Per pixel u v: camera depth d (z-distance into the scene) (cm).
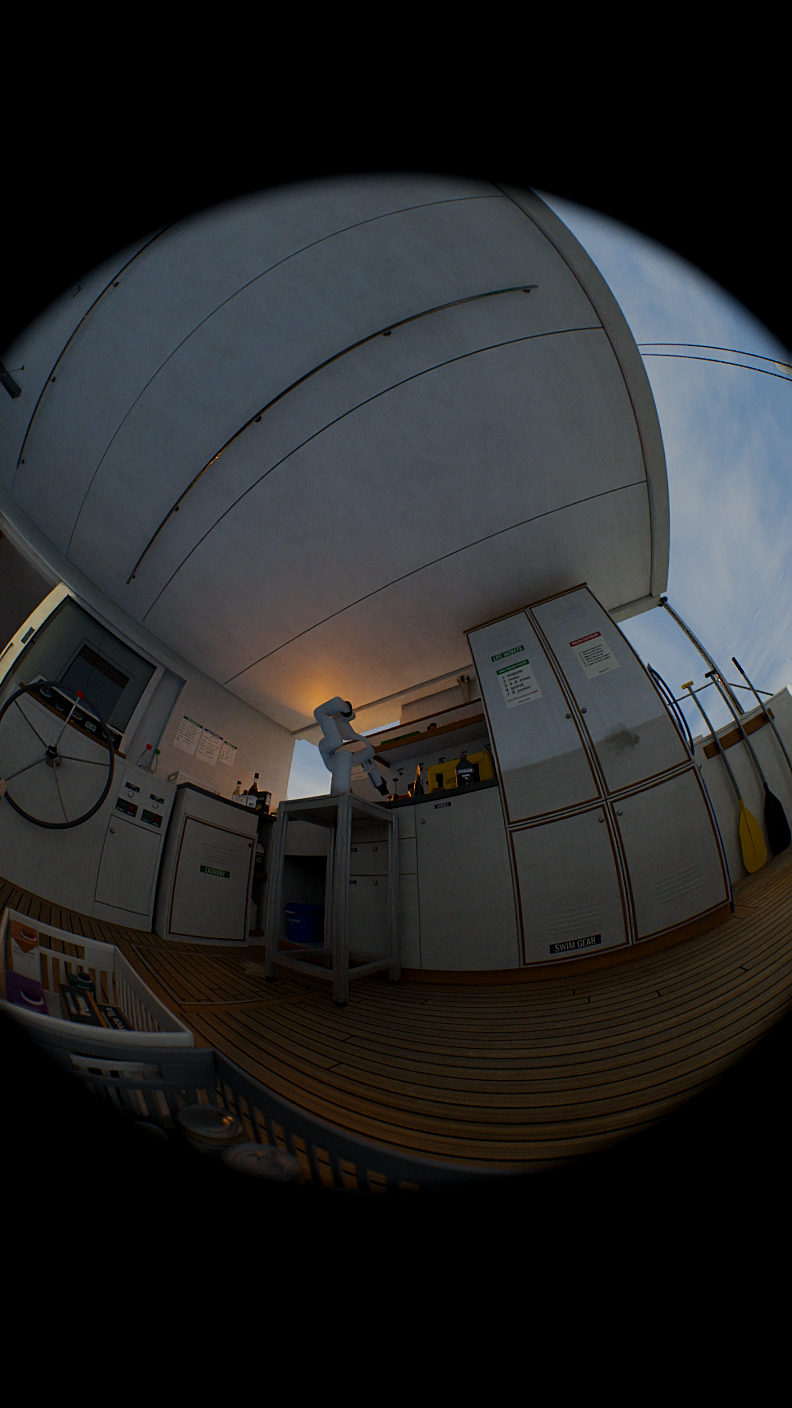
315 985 75.9
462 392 91.5
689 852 60.7
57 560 118.1
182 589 171.5
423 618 203.6
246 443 105.9
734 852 66.5
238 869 139.5
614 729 105.9
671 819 72.3
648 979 33.1
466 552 163.6
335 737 148.8
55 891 47.8
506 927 85.1
